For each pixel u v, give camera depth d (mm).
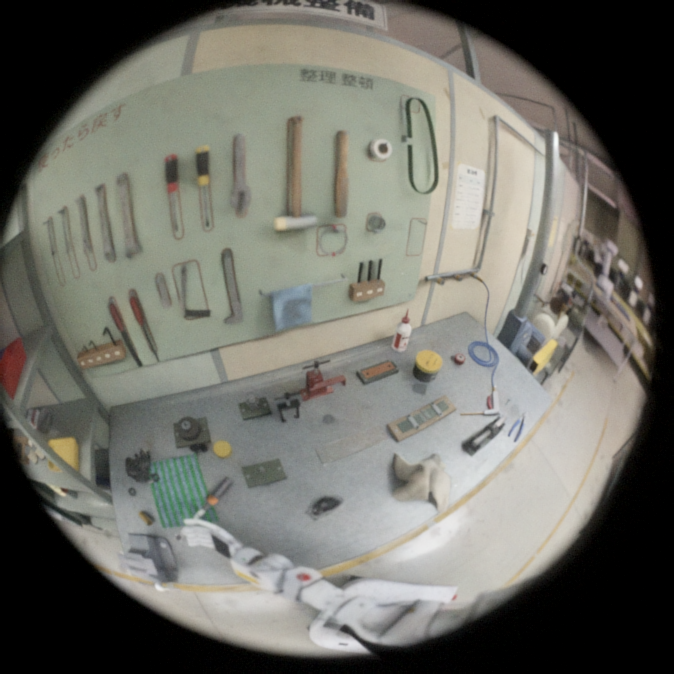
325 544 501
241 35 266
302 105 489
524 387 895
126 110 280
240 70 355
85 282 493
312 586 298
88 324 559
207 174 498
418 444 755
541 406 796
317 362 845
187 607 451
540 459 1248
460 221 954
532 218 1179
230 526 520
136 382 782
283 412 859
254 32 270
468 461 677
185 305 691
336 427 818
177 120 387
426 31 677
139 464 591
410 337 1166
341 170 628
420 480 582
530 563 505
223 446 718
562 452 1207
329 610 230
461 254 1073
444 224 930
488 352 1083
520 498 1047
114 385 740
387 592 550
